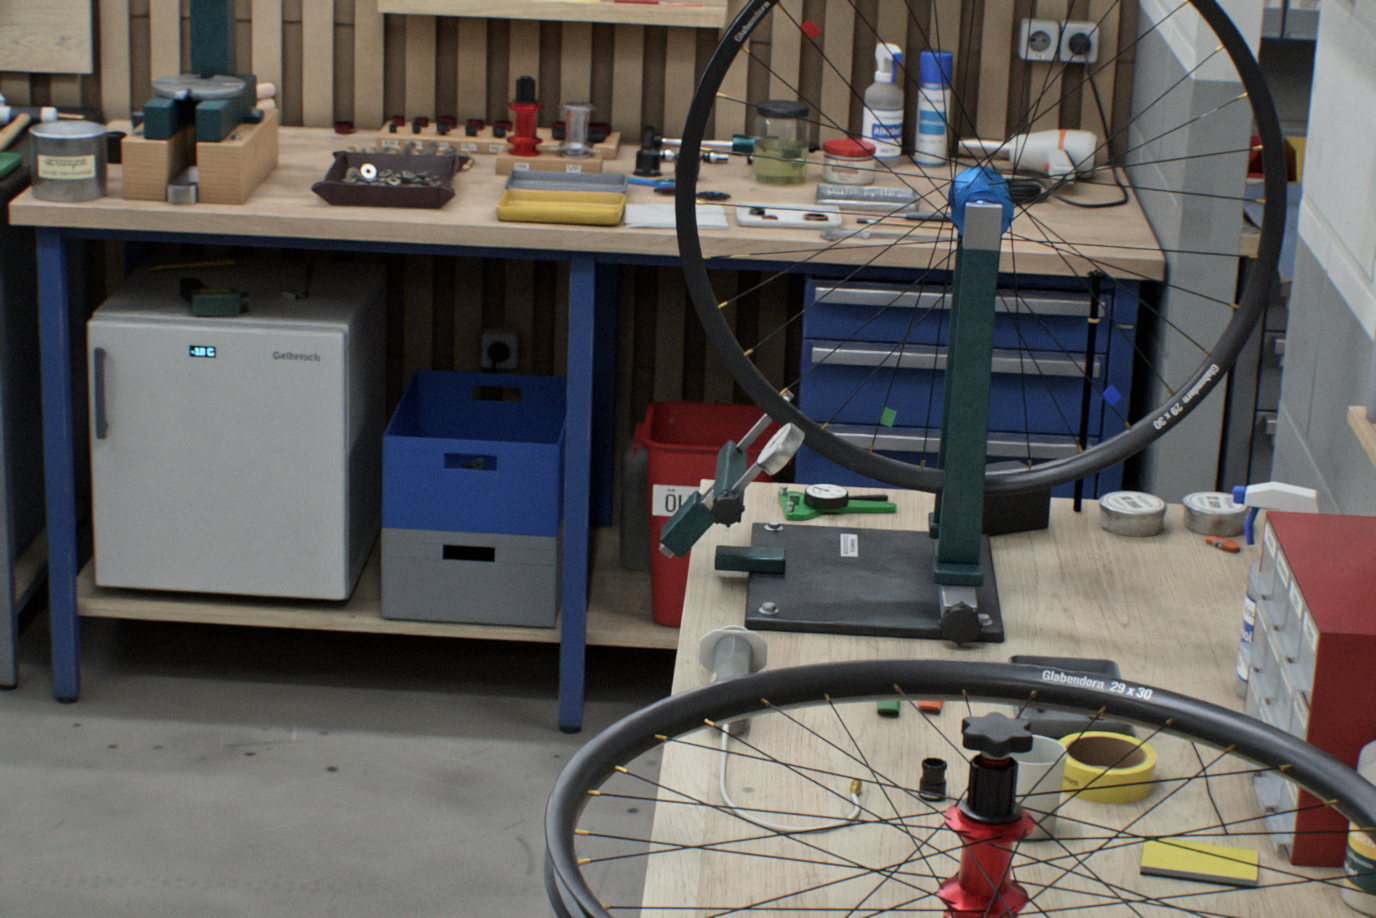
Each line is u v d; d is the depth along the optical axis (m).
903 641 2.843
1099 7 4.947
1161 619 2.930
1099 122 5.014
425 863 4.249
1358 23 2.974
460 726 4.747
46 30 5.015
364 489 4.901
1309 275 3.190
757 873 2.331
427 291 5.176
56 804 4.388
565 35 5.011
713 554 3.067
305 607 4.784
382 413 5.072
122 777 4.495
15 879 4.136
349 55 5.060
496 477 4.647
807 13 4.992
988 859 1.947
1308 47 4.951
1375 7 2.880
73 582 4.706
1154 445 4.472
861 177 4.780
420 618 4.734
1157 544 3.154
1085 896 2.312
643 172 4.783
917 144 4.955
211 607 4.766
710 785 2.494
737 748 2.574
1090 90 4.996
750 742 2.588
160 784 4.476
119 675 4.895
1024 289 4.454
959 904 1.955
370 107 5.071
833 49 4.996
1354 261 2.943
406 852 4.282
